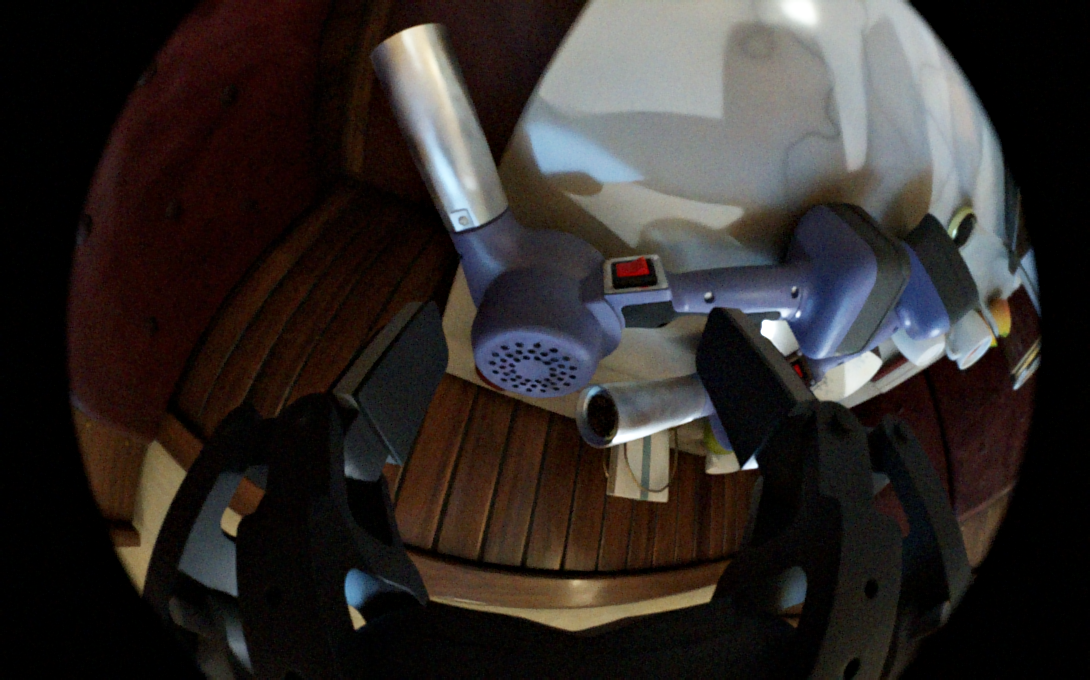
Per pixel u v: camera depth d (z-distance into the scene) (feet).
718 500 1.808
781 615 1.177
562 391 0.504
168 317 0.393
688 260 0.579
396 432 0.170
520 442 1.371
